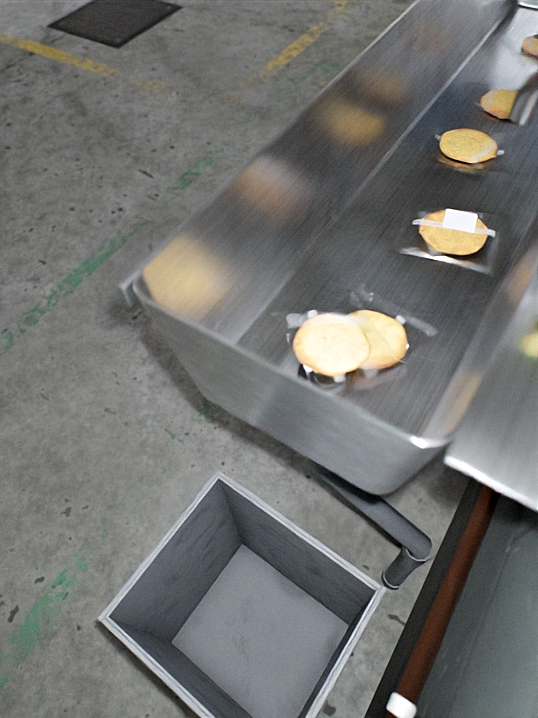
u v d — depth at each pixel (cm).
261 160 53.9
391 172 80.4
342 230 73.4
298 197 63.6
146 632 85.3
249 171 52.8
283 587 107.2
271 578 108.3
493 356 38.2
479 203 75.3
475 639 49.7
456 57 93.9
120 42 251.8
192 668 90.0
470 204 75.3
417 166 80.9
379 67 69.0
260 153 53.5
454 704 45.9
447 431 38.6
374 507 80.4
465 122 87.1
